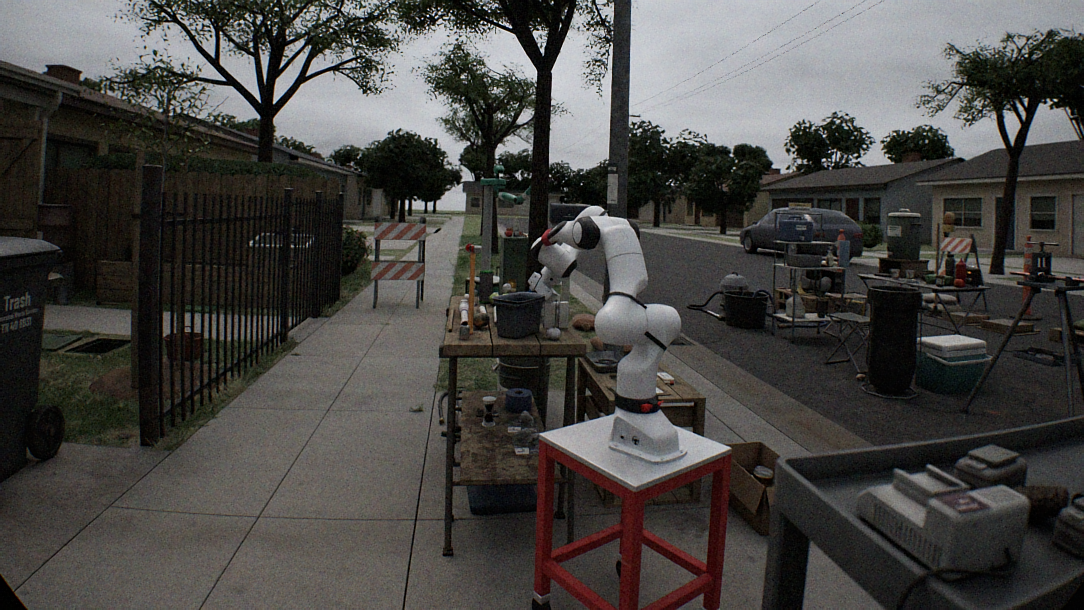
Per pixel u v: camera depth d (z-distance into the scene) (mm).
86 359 3783
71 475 2157
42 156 6414
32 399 2219
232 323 3632
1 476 1954
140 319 2580
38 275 2255
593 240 1730
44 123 6421
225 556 1781
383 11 10738
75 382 3264
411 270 6683
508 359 3304
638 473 1385
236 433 2827
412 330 5476
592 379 2613
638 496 1322
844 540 690
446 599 1672
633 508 1317
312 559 1825
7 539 1573
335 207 6587
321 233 5984
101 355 3991
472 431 2391
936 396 3743
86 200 6548
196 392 3105
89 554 1646
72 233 6275
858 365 4617
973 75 12138
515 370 3071
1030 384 3901
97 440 2539
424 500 2297
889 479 887
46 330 4408
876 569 623
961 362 3734
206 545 1829
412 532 2050
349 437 2898
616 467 1417
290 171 7293
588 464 1452
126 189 6625
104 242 6563
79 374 3508
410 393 3649
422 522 2124
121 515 1929
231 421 2980
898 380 3754
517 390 2725
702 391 3890
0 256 1964
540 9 5969
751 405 3640
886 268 5335
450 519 1941
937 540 618
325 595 1642
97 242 6550
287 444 2752
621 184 4450
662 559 1924
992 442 943
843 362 4720
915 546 652
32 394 2220
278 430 2917
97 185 6570
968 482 806
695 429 2355
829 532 722
